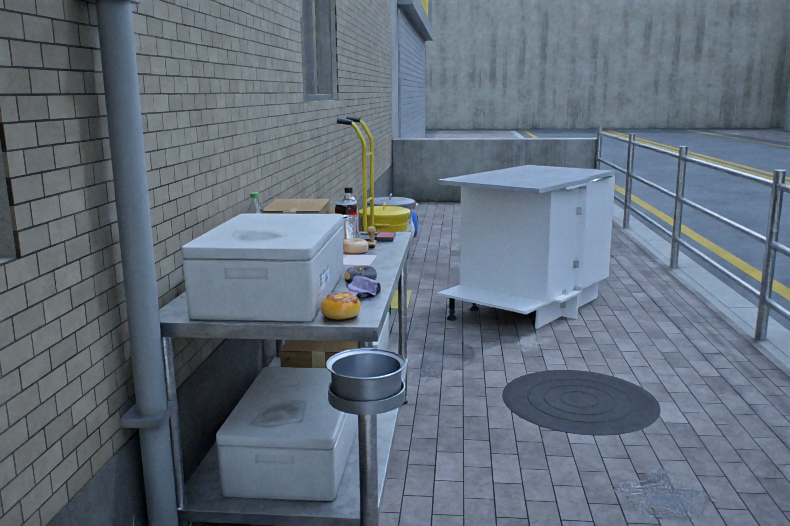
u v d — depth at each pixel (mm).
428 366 3419
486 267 4099
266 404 2112
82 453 1559
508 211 3934
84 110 1550
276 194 3178
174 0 2027
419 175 8503
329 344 2578
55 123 1440
